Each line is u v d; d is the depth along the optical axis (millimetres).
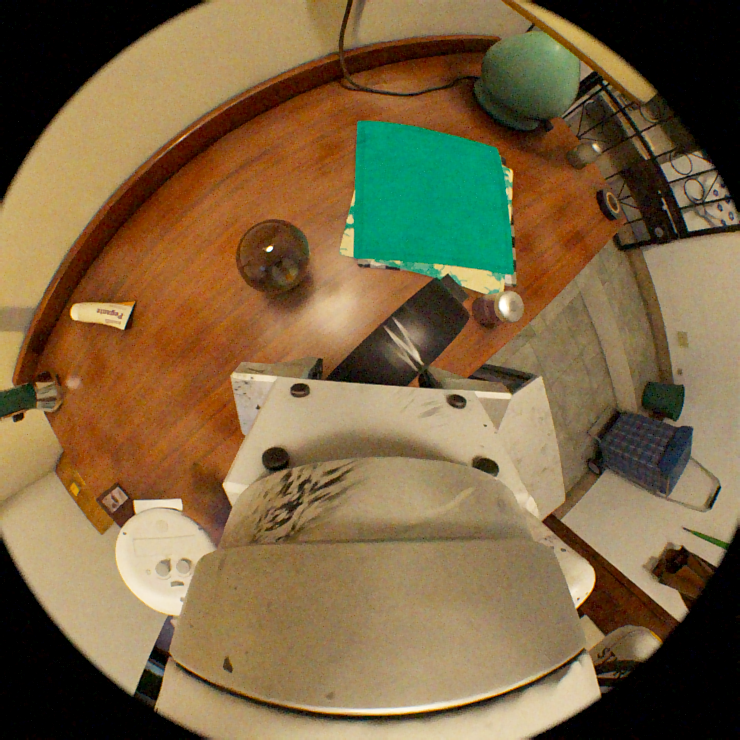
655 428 925
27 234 108
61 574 299
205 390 279
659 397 1016
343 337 291
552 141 287
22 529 247
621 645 57
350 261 282
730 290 427
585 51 65
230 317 273
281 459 55
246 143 244
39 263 153
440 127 268
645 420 1021
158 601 105
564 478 1352
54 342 233
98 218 189
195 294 264
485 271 299
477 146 275
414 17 156
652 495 858
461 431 72
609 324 1113
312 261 277
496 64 174
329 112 249
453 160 274
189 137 198
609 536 918
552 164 292
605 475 1246
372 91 246
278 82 197
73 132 77
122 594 475
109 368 257
